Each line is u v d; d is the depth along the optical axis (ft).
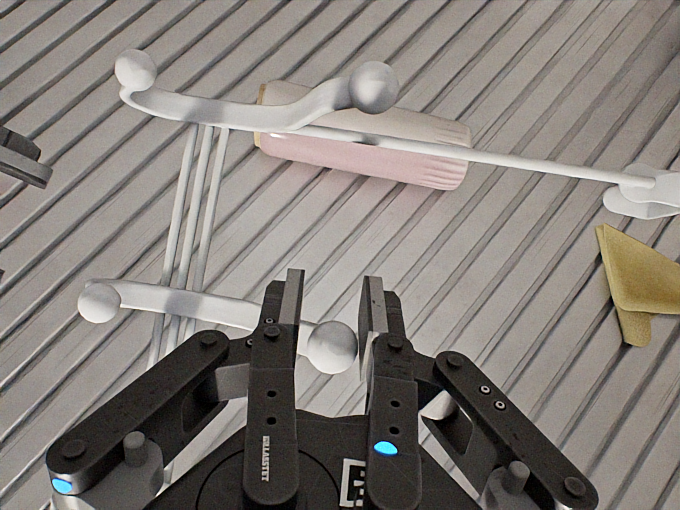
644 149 1.988
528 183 1.944
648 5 2.186
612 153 1.967
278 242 1.755
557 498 0.409
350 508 0.386
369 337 0.573
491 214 1.852
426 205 1.883
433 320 1.727
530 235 1.886
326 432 0.444
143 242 1.715
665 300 1.781
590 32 2.118
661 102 2.052
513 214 1.860
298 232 1.771
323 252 1.759
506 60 2.042
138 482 0.408
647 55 2.111
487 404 0.489
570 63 2.066
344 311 1.710
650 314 1.795
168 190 1.814
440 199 1.851
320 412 1.615
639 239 1.876
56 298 1.641
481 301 1.801
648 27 2.153
